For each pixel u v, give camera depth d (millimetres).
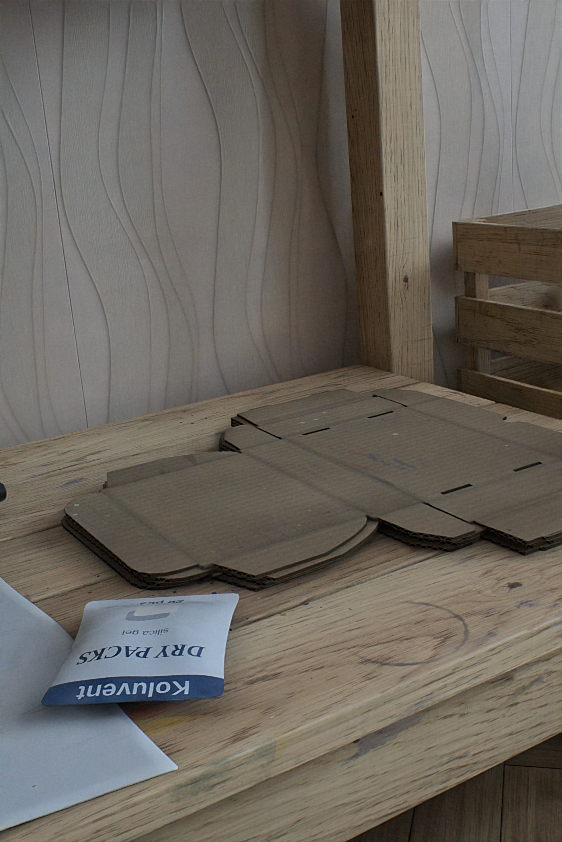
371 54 1018
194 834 490
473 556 655
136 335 1036
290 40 1059
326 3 1072
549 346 1079
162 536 695
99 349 1018
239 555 656
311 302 1138
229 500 748
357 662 543
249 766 479
